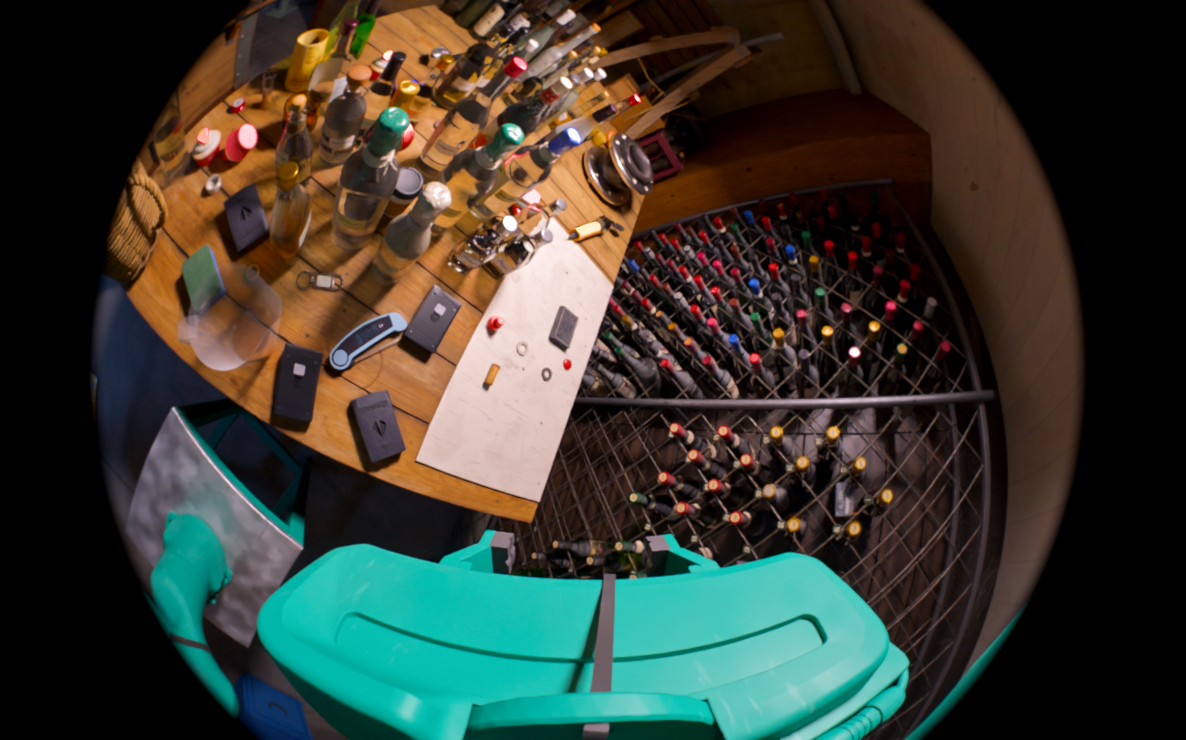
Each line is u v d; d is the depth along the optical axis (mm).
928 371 439
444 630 55
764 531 720
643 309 1222
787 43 718
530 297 702
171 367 312
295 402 304
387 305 453
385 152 225
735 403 748
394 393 460
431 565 85
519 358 672
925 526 375
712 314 1102
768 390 799
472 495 563
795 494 696
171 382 311
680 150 1157
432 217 288
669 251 1317
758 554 692
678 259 1350
